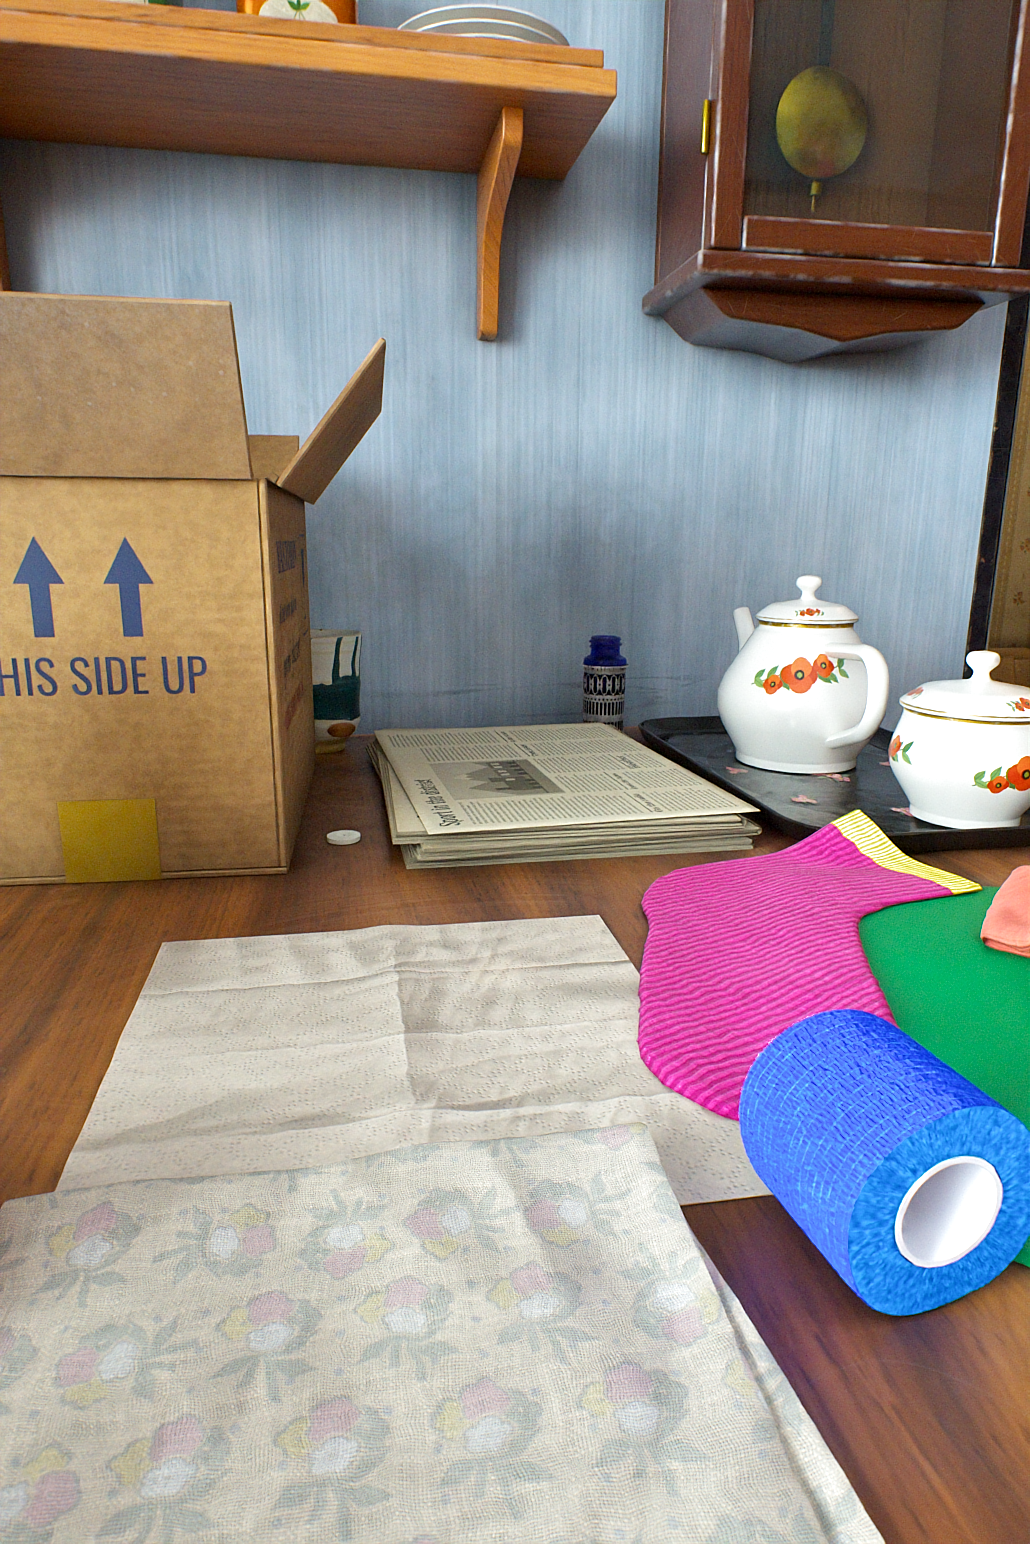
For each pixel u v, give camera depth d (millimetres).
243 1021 351
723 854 545
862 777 713
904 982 378
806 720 693
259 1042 337
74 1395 194
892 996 367
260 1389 196
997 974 386
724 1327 208
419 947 414
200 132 727
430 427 851
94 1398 193
